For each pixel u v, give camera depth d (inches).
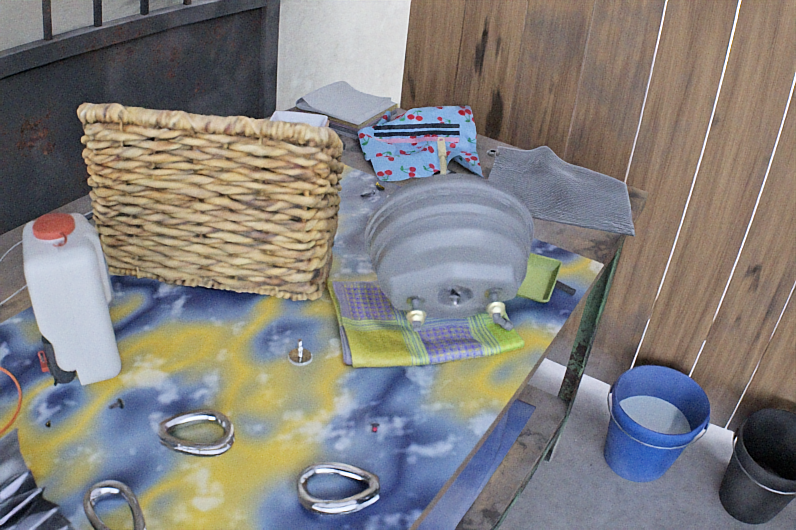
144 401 26.56
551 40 64.55
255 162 31.07
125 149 30.53
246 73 62.54
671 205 63.83
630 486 62.33
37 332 28.69
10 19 40.18
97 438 23.95
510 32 66.43
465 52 69.74
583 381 76.98
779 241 59.09
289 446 26.04
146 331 30.74
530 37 65.54
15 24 40.74
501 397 30.54
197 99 57.71
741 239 61.10
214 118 30.25
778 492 52.14
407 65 73.86
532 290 38.21
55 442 23.04
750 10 53.84
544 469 63.92
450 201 30.31
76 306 24.74
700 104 59.12
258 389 28.76
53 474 21.54
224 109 61.38
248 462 24.82
